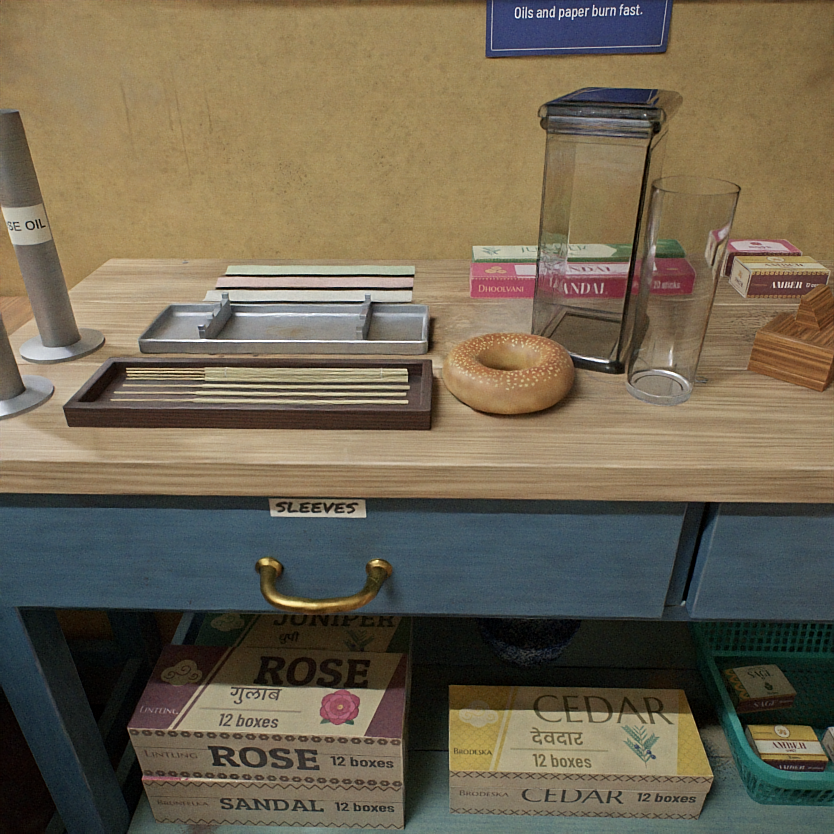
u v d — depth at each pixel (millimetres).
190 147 813
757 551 524
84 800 736
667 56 751
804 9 726
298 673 799
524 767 788
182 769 772
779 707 942
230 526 528
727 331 669
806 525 511
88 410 517
